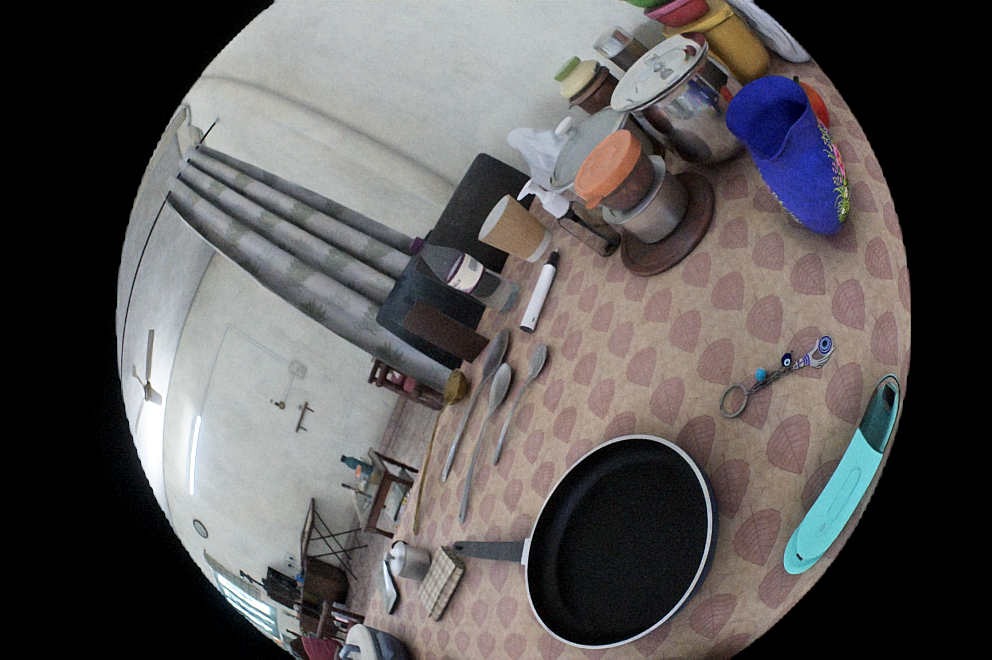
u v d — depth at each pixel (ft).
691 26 1.043
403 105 3.197
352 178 4.133
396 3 1.894
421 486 2.127
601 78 1.813
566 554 1.039
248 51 2.201
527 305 2.247
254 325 11.400
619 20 1.687
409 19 2.088
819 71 0.620
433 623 1.349
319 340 12.634
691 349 1.065
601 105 1.943
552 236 2.425
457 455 2.080
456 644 1.126
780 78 0.534
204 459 9.323
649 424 1.072
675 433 0.969
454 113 3.151
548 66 2.330
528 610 1.000
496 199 3.197
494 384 2.047
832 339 0.618
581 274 1.873
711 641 0.425
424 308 2.313
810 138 0.482
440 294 3.573
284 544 10.429
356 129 3.740
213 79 2.460
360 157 3.767
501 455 1.696
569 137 1.797
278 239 3.969
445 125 3.348
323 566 10.647
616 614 0.735
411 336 3.936
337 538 11.681
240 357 10.970
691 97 0.997
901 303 0.360
